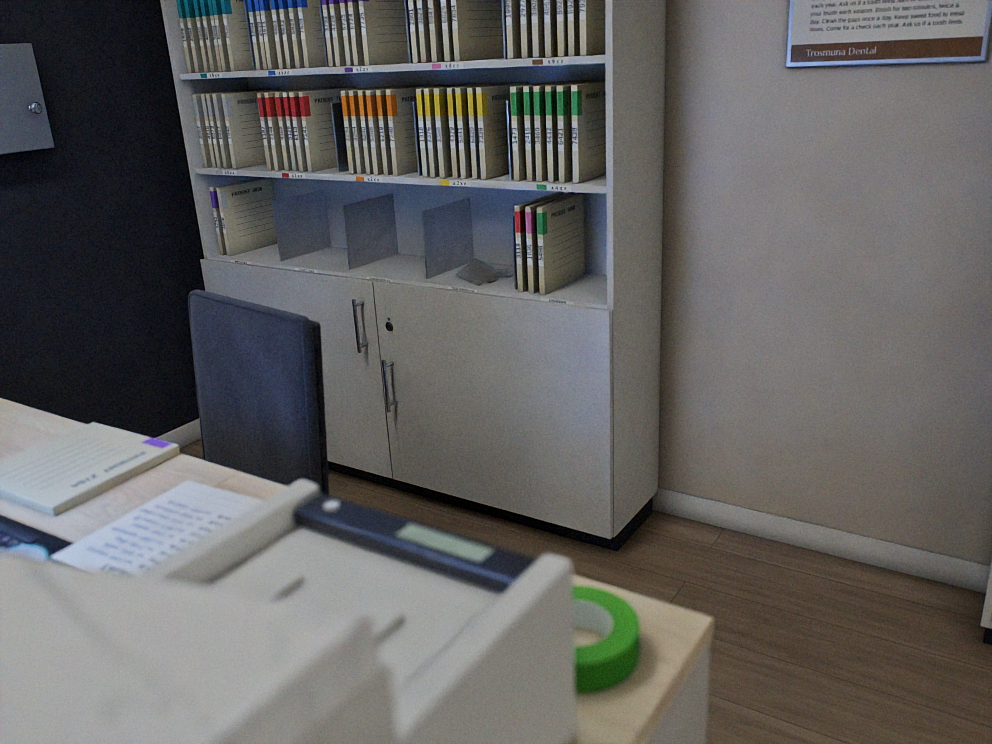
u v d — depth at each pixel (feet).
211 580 2.730
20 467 4.738
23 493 4.444
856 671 6.487
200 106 9.325
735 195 7.378
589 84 7.049
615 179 6.873
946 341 6.840
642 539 8.344
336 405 9.366
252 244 10.059
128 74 9.545
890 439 7.326
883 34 6.362
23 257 8.878
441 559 2.657
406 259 9.239
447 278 8.388
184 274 10.551
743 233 7.445
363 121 8.140
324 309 8.990
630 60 6.780
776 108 6.973
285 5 8.261
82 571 1.657
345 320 8.874
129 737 1.241
